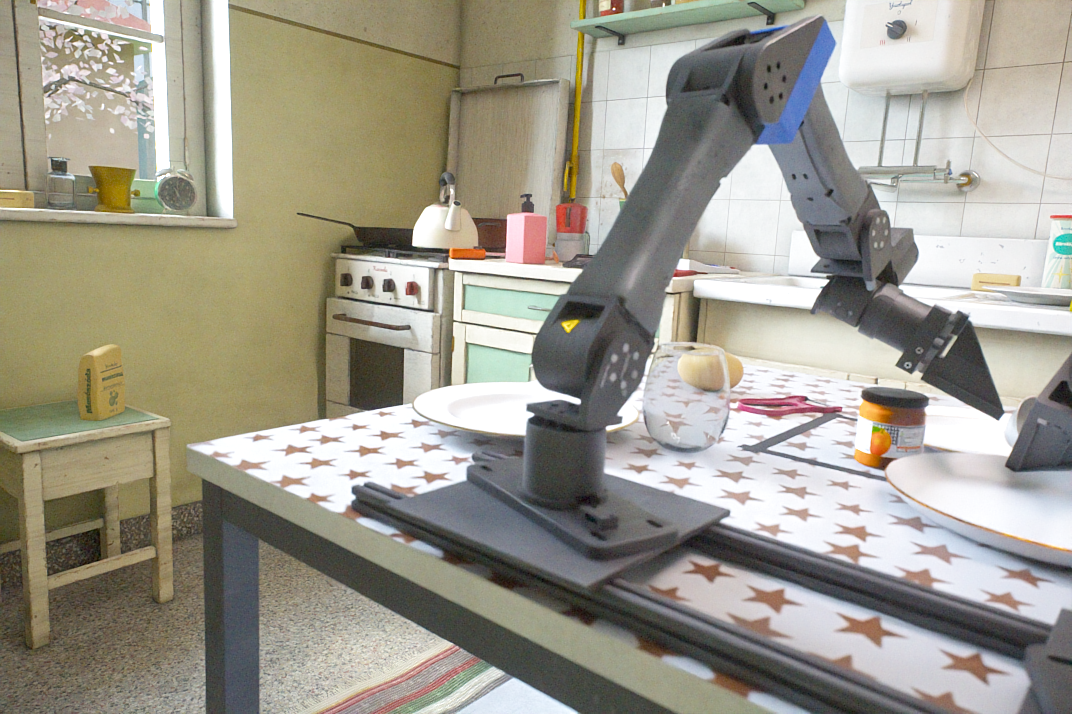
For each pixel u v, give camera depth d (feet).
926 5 5.526
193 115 7.464
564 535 1.710
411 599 1.940
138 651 5.555
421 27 8.830
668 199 1.925
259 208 7.613
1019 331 4.486
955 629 1.558
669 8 6.993
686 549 1.928
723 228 7.376
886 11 5.692
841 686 1.256
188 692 5.111
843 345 5.117
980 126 5.970
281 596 6.428
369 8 8.264
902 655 1.488
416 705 5.052
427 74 8.991
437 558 1.814
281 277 7.903
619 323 1.838
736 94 2.004
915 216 6.313
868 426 2.688
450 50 9.208
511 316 6.668
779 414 3.416
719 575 1.791
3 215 5.916
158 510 6.093
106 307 6.664
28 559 5.411
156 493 6.066
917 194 6.289
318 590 6.558
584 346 1.793
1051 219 5.744
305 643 5.744
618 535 1.686
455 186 9.274
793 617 1.612
